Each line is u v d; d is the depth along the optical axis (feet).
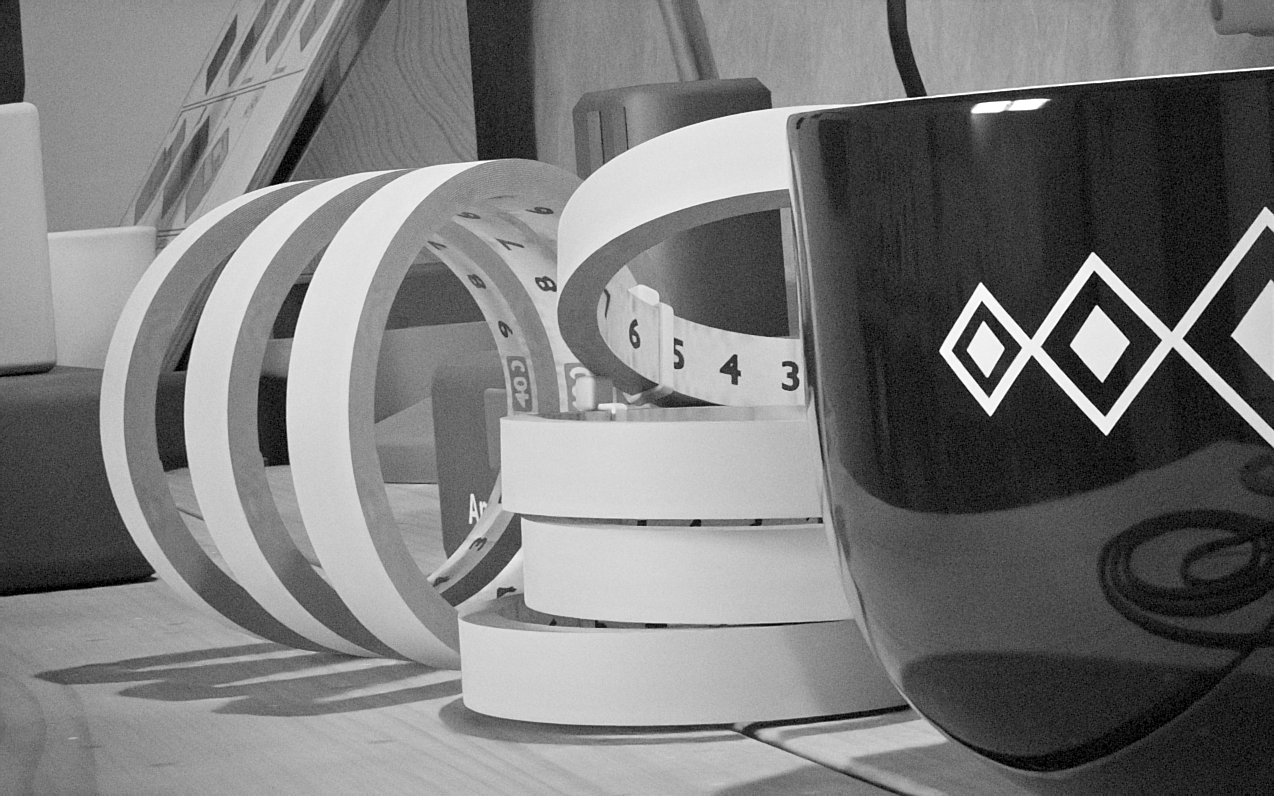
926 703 1.341
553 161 6.141
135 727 1.793
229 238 1.995
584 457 1.643
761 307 2.294
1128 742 1.271
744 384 1.884
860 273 1.307
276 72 6.254
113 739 1.753
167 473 4.777
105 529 2.543
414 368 4.242
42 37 8.150
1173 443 1.226
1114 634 1.247
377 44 6.087
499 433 2.299
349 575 1.813
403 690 1.872
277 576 1.885
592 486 1.640
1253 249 1.218
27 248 2.613
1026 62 4.107
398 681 1.911
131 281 4.736
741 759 1.559
